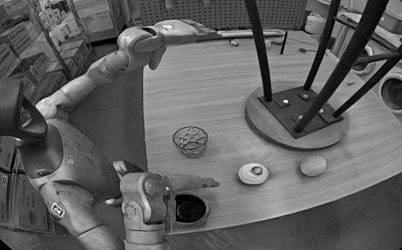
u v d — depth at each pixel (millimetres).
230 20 1019
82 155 378
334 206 1176
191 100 715
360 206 1139
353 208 1139
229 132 621
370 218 1051
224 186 506
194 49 949
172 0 857
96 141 1636
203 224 436
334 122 580
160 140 609
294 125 579
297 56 899
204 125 642
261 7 955
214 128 633
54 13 1490
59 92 431
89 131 1710
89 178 359
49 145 329
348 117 604
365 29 197
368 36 205
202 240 1088
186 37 390
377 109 662
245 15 998
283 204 461
